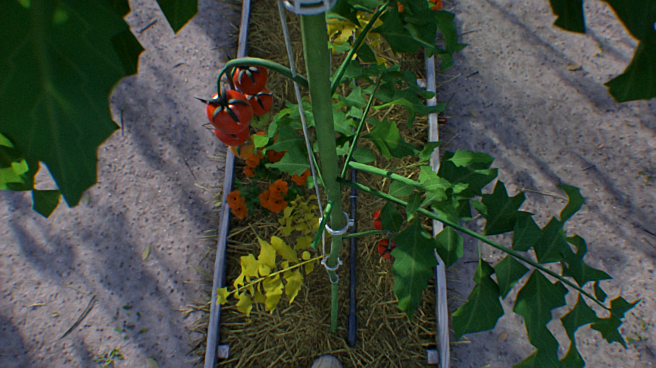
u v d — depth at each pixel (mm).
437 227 950
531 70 1145
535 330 251
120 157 1080
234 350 899
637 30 106
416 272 257
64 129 102
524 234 260
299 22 1124
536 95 1122
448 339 880
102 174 1067
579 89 1127
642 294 969
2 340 952
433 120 1028
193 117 1112
